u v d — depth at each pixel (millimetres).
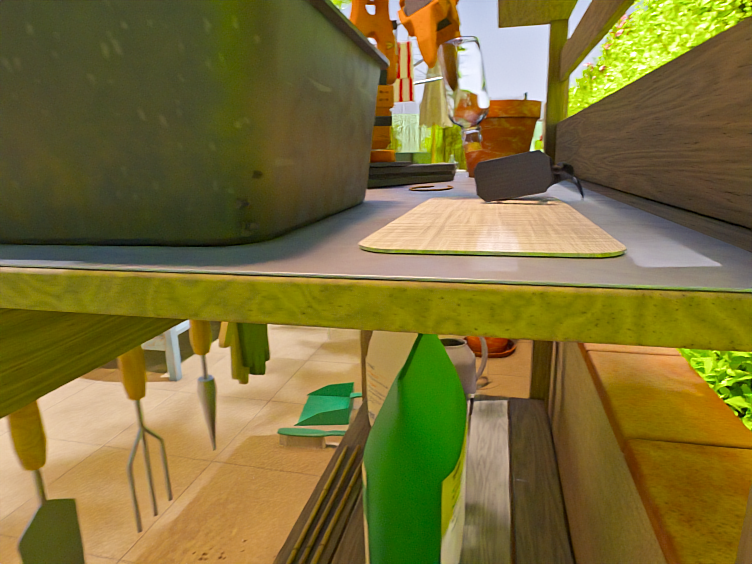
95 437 1652
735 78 298
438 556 719
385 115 692
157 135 236
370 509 722
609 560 803
